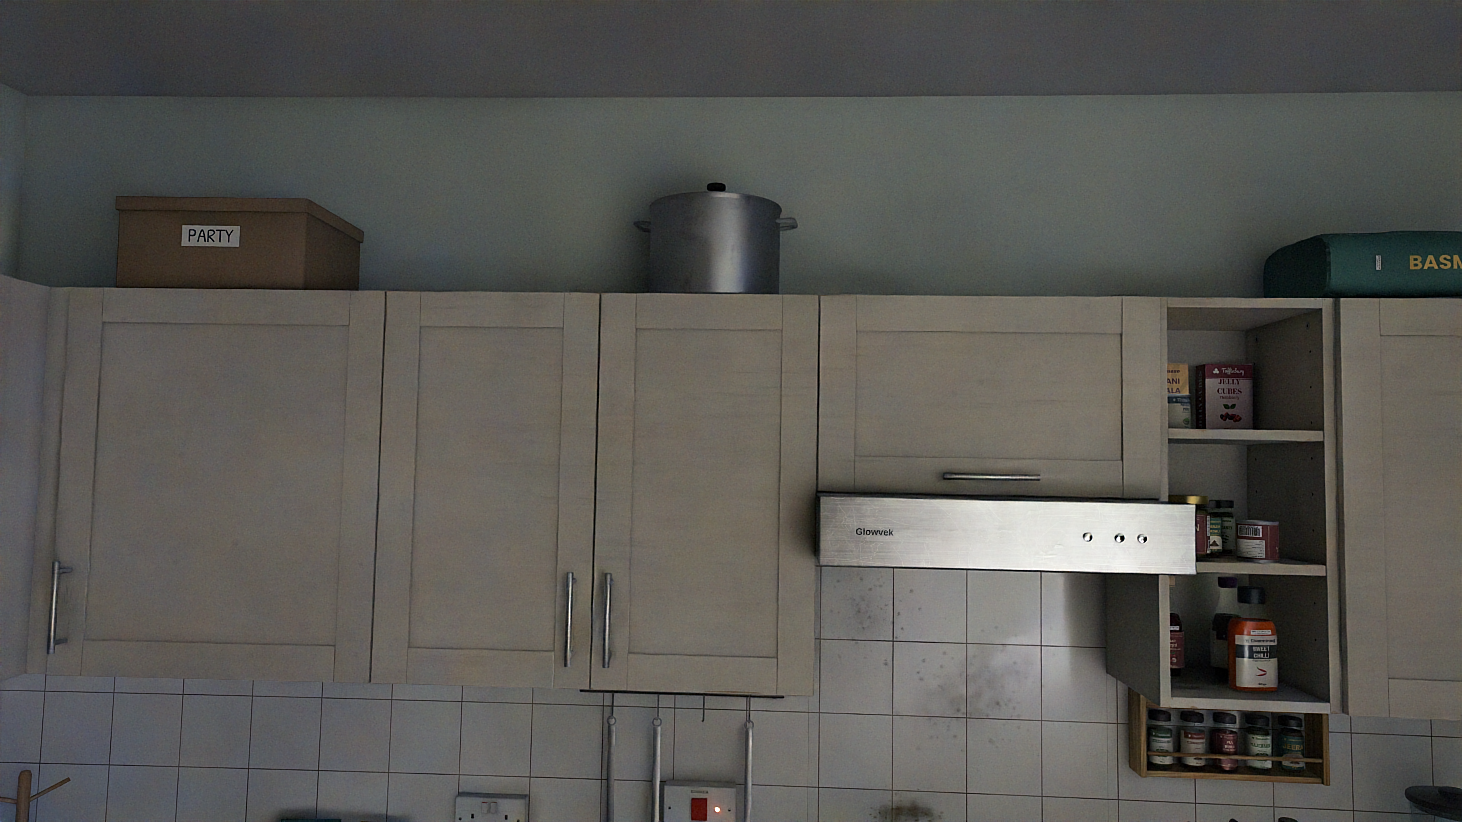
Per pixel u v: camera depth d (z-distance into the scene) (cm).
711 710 211.0
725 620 181.3
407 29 188.5
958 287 214.1
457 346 187.1
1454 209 209.3
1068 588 208.4
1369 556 175.2
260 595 186.4
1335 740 203.7
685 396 184.2
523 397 185.9
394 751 214.2
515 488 184.9
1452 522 175.4
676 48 194.3
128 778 217.1
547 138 221.1
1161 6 174.1
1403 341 177.6
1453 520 175.4
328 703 215.7
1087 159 214.2
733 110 219.1
